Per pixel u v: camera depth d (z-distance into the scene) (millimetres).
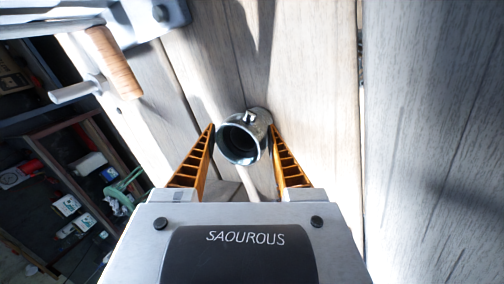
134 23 204
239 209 100
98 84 283
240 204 102
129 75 197
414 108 156
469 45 126
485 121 143
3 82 1491
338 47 155
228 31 183
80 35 267
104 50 181
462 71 133
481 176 162
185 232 75
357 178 211
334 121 188
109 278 73
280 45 171
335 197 237
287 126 212
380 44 143
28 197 1773
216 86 221
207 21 186
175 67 230
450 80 138
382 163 191
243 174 283
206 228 78
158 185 414
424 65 140
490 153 152
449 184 176
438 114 152
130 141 363
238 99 219
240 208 100
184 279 63
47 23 149
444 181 176
